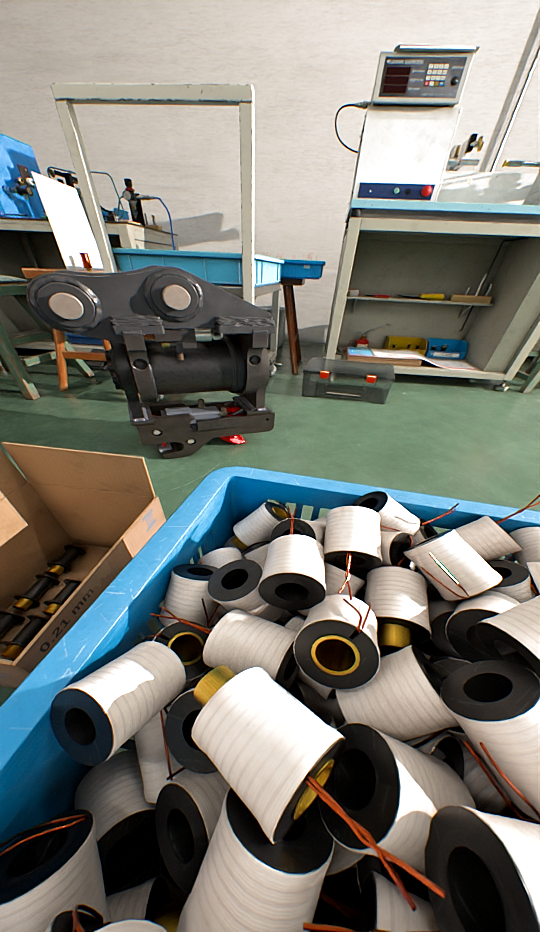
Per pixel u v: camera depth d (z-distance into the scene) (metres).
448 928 0.092
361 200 1.150
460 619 0.183
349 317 1.823
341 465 0.931
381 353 1.655
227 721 0.124
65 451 0.436
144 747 0.174
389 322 1.821
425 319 1.790
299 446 1.021
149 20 1.510
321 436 1.090
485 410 1.370
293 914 0.096
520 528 0.282
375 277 1.669
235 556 0.283
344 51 1.518
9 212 1.437
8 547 0.485
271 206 1.954
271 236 2.062
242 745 0.116
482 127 1.644
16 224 1.351
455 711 0.130
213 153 1.812
